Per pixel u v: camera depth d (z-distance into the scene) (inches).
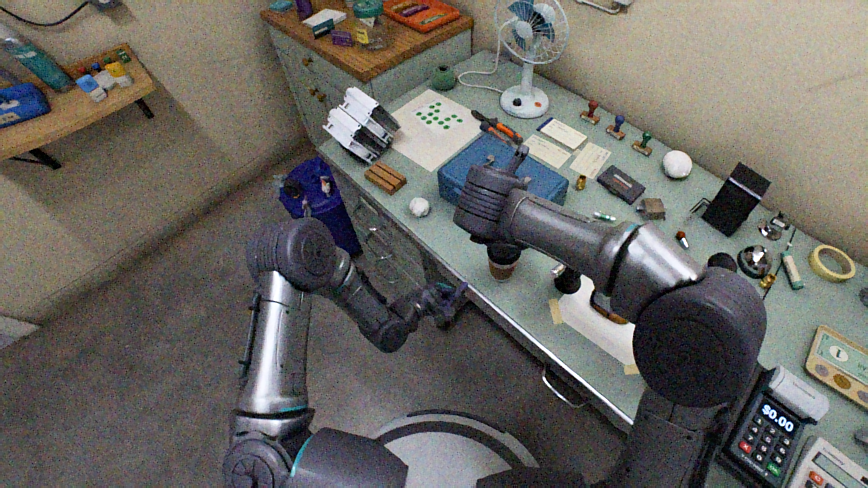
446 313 24.69
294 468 13.39
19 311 59.64
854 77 25.96
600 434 51.30
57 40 45.40
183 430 52.34
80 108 43.41
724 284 9.63
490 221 14.53
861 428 24.43
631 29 37.64
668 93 38.97
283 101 77.33
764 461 20.94
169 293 66.70
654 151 41.84
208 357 59.46
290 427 14.30
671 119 40.57
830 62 26.42
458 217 15.07
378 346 23.21
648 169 40.26
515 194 13.94
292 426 14.38
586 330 30.39
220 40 60.50
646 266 10.32
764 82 30.68
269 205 78.42
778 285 31.44
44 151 50.46
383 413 54.52
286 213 76.98
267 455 13.53
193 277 68.71
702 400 9.01
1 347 60.89
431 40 50.25
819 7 25.18
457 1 53.47
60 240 58.06
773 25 27.71
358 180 40.64
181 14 53.62
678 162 37.80
